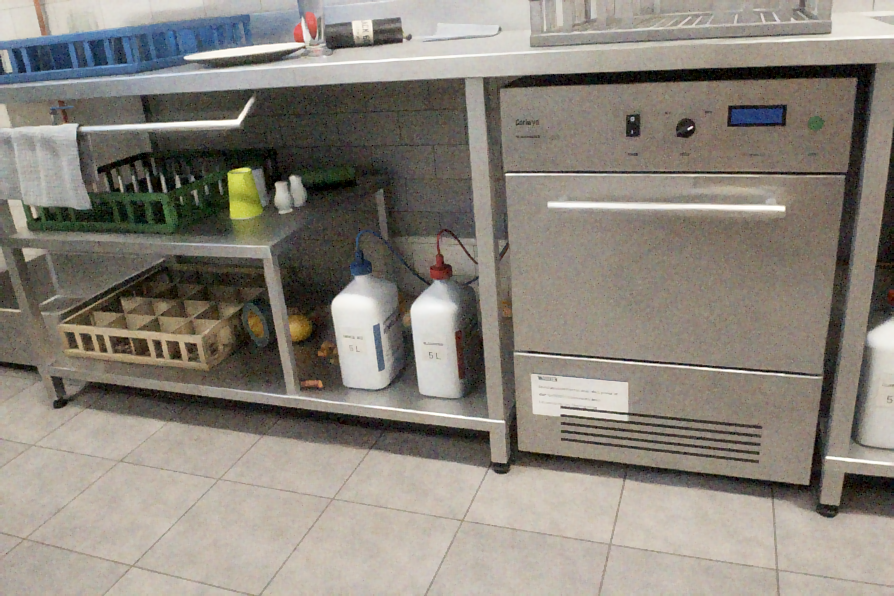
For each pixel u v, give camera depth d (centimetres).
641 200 135.4
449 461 172.6
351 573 141.1
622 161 133.8
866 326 127.6
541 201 141.9
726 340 140.0
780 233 129.2
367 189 207.8
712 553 137.7
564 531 147.1
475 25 185.0
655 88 127.2
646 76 134.8
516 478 164.4
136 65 165.3
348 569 142.1
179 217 188.7
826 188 123.9
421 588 136.0
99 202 210.5
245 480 172.0
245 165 205.4
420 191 221.5
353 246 236.8
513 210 144.5
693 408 147.6
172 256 254.8
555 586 133.7
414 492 162.8
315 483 168.8
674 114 127.7
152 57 170.3
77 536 157.3
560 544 143.7
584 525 148.2
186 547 151.6
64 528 160.1
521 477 164.6
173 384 190.8
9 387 226.8
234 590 139.1
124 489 172.2
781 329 135.6
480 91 134.9
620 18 172.6
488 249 146.4
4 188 173.0
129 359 202.8
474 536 148.0
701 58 118.3
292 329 203.3
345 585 138.2
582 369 152.7
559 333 151.3
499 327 152.9
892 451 138.5
